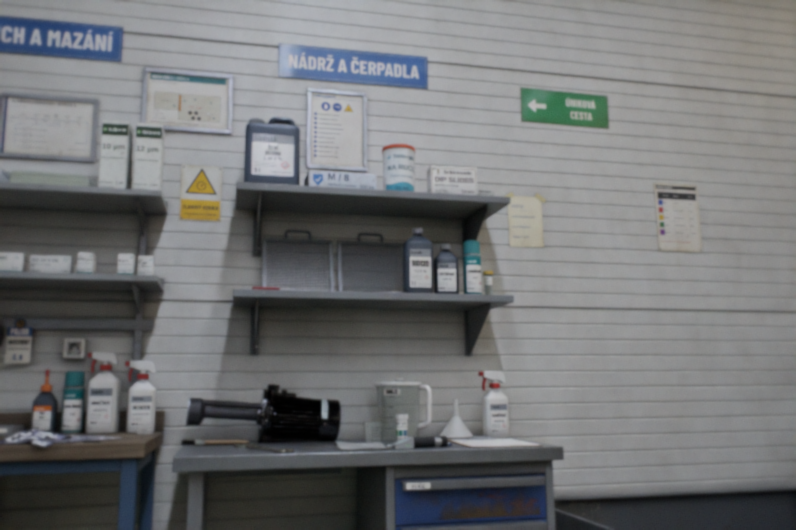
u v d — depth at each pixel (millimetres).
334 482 2591
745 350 3063
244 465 1970
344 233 2753
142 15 2716
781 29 3395
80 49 2642
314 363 2645
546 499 2188
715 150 3198
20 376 2418
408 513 2087
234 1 2808
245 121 2740
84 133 2593
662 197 3094
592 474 2816
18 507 2353
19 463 1867
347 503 2589
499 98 2998
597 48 3147
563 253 2946
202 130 2686
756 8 3382
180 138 2672
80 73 2629
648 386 2936
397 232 2801
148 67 2680
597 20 3172
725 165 3197
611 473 2835
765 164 3246
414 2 2984
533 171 2980
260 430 2371
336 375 2656
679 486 2891
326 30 2875
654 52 3211
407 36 2951
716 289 3081
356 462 2038
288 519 2535
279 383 2605
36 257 2331
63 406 2357
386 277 2716
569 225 2974
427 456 2087
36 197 2358
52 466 1883
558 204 2978
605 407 2875
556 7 3138
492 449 2134
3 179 2351
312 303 2547
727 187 3180
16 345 2397
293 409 2431
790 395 3076
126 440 2007
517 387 2809
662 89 3188
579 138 3053
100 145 2603
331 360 2661
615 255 2999
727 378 3021
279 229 2699
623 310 2971
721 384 3010
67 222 2533
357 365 2680
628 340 2950
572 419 2838
